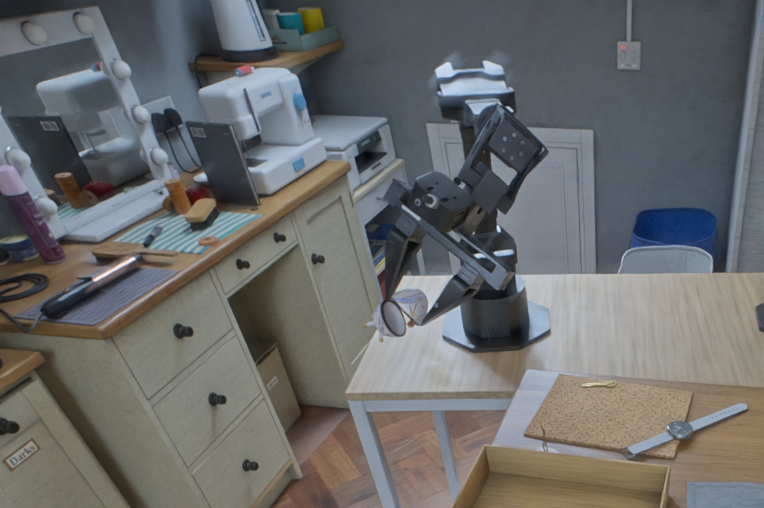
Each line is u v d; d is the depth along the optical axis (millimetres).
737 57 2383
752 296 1366
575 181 2743
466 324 1226
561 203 2812
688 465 870
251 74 1978
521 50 2463
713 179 2674
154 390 1564
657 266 2472
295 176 2086
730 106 2491
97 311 1436
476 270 707
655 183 2716
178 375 1633
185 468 1684
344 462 2256
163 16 2037
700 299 1355
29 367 1376
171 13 2065
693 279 1426
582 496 818
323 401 2484
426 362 1170
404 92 2617
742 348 1209
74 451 1512
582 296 1364
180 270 1599
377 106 2667
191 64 2144
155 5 2005
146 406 1545
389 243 699
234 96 1837
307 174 2149
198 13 2169
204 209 1790
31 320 1411
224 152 1840
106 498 1608
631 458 880
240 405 1864
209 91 1830
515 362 1171
